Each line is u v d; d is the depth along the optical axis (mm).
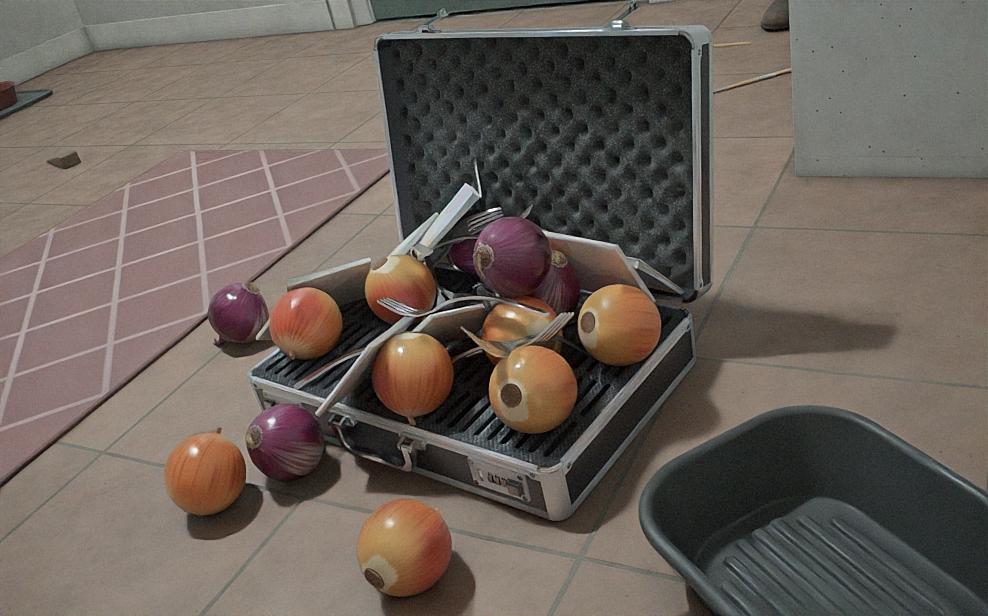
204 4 2987
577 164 1041
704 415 930
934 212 1180
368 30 2706
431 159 1171
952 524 697
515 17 2486
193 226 1632
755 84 1697
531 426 825
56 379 1251
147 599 862
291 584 842
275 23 2888
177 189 1819
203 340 1275
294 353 1019
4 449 1125
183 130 2194
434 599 793
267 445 925
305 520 914
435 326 927
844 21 1200
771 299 1084
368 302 1052
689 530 773
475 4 2582
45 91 2861
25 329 1407
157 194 1818
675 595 747
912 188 1245
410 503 789
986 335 949
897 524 746
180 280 1447
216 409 1119
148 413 1142
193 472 902
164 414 1132
